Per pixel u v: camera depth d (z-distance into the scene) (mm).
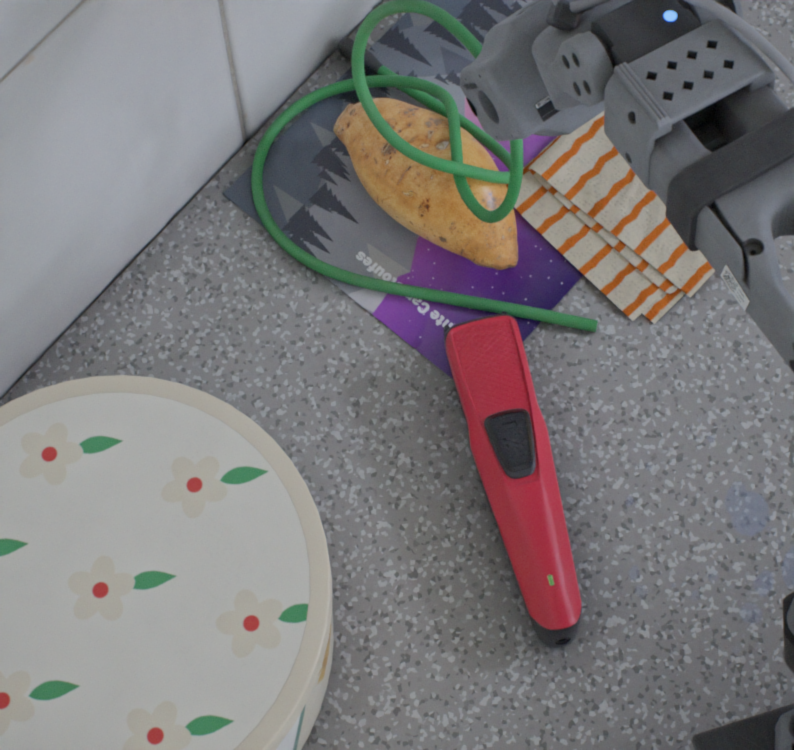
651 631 851
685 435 893
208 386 911
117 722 772
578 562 867
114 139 865
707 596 858
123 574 800
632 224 938
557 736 832
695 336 916
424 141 910
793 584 859
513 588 862
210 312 928
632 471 886
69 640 788
